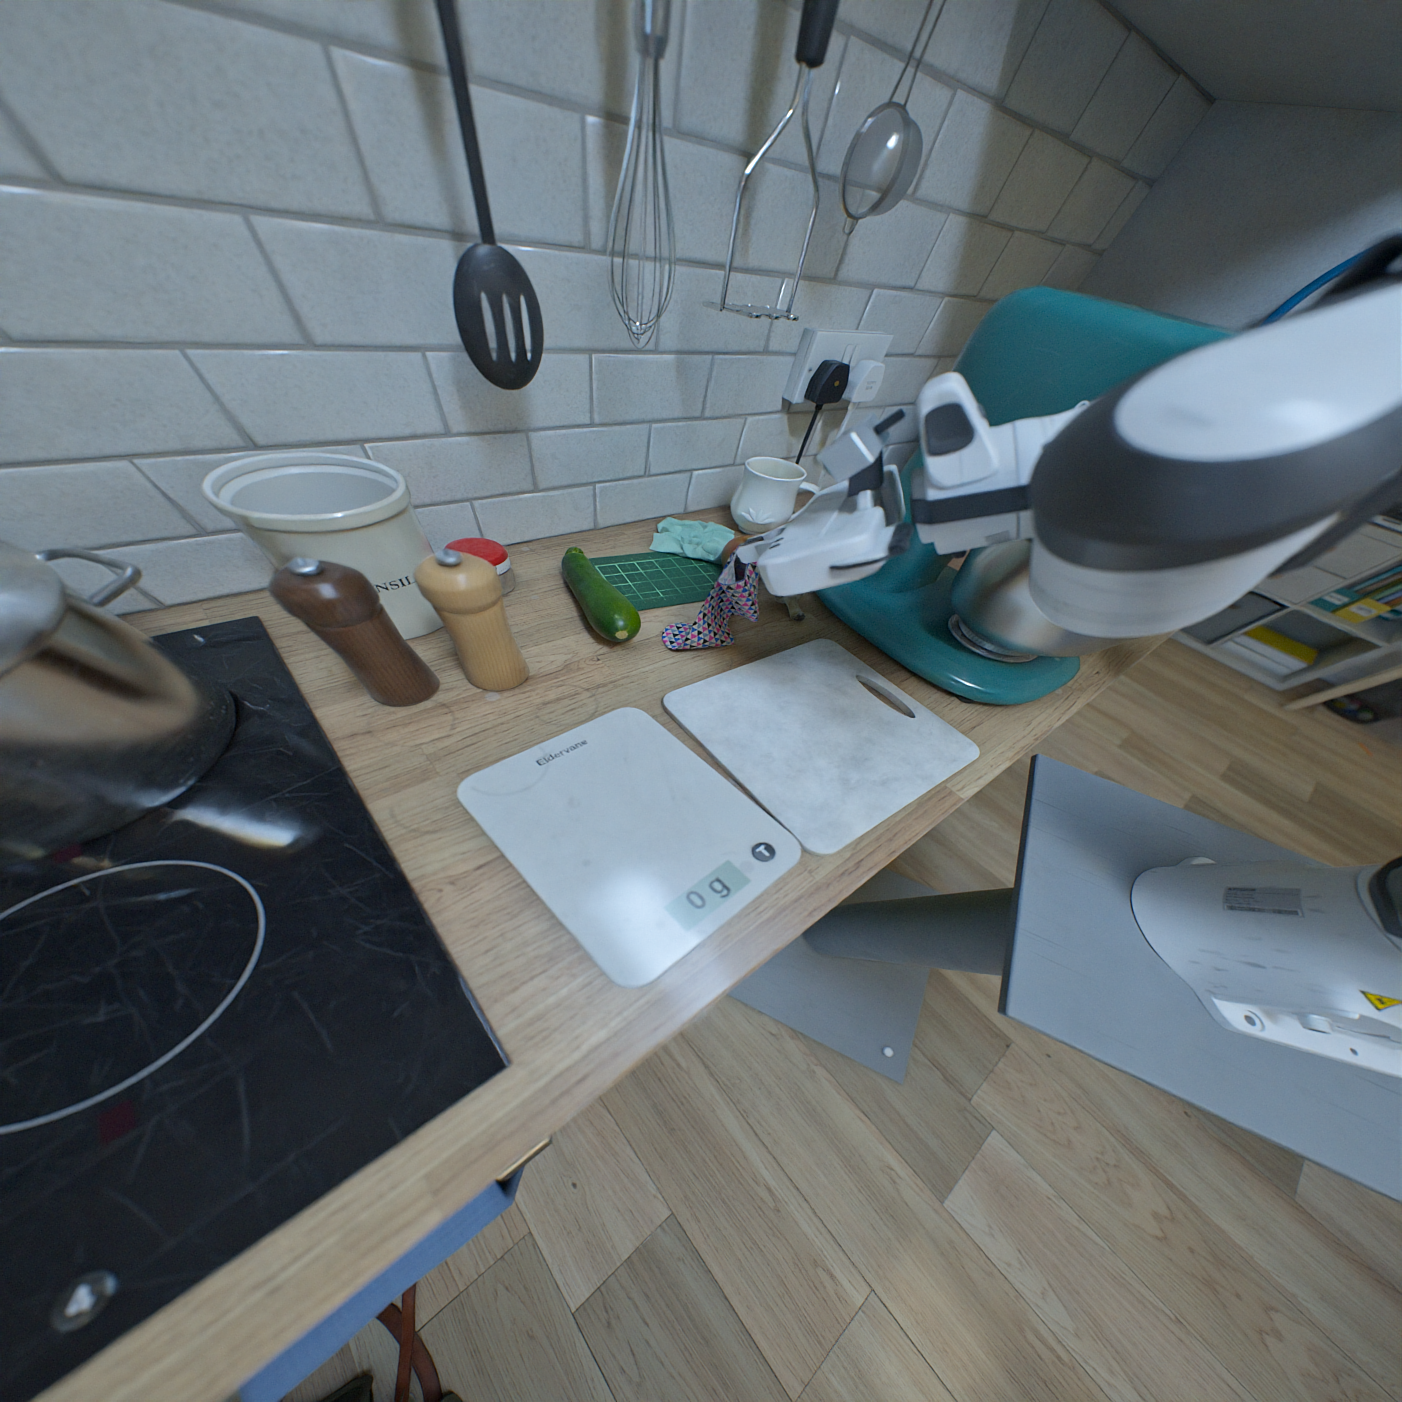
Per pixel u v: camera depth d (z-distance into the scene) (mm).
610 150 325
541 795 337
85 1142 206
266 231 277
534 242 346
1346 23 371
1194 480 147
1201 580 189
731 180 376
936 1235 807
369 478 374
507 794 334
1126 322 304
